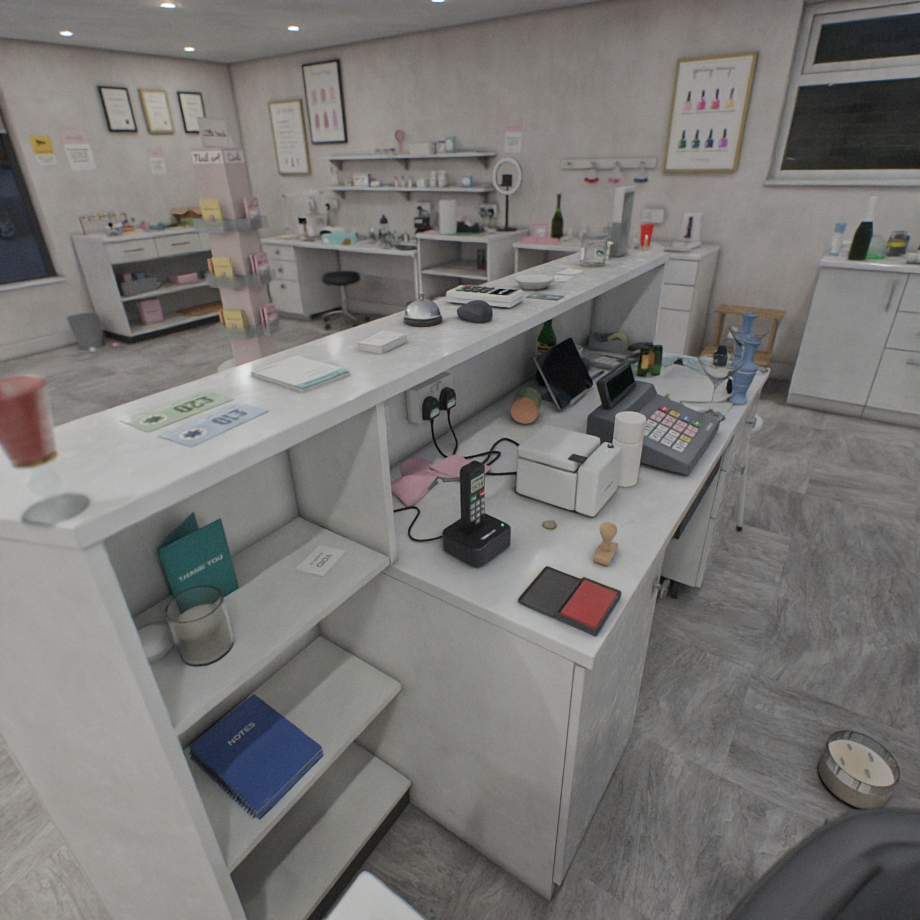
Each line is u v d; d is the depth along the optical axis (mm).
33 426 550
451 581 1040
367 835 1286
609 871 1298
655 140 3850
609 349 2192
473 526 1092
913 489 2693
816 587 2113
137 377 4359
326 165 5527
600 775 1269
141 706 714
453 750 1224
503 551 1114
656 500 1263
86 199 5004
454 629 1051
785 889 573
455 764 1243
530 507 1250
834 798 1431
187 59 5395
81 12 3649
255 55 5322
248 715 1145
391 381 940
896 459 2952
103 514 604
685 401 1749
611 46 3779
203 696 808
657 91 3732
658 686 1741
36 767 849
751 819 1391
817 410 3519
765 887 587
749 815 1399
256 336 3024
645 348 1906
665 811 1412
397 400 1384
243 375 978
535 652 948
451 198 4898
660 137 3826
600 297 2219
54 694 744
